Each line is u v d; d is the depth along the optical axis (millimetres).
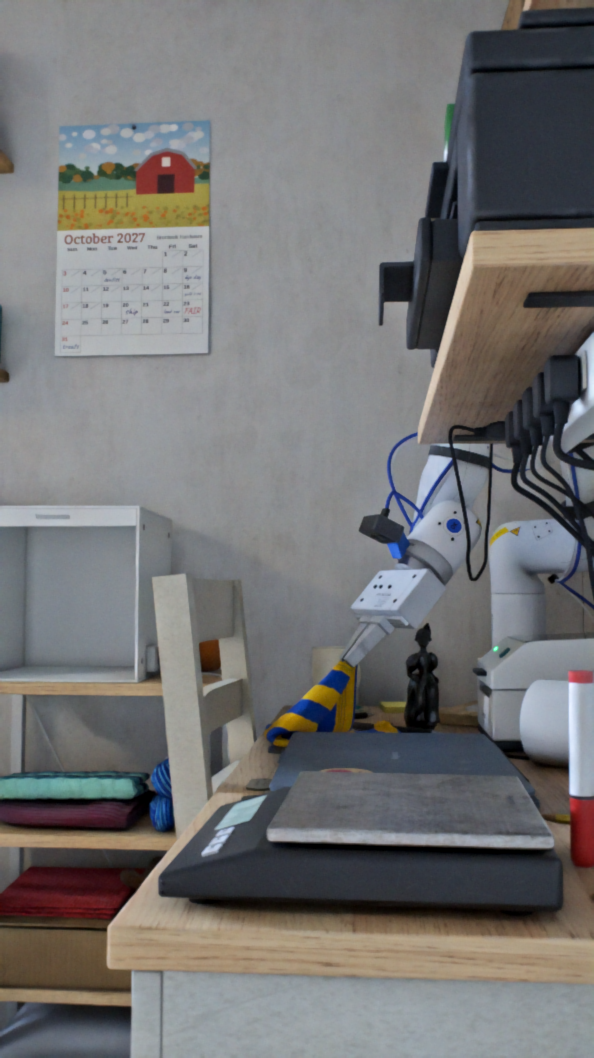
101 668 1633
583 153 572
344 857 569
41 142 1779
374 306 1711
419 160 1720
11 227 1773
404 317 1705
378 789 692
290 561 1695
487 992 542
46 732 1710
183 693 951
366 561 1684
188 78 1764
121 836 1395
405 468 1689
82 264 1752
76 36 1786
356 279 1716
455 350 749
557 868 555
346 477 1696
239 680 1303
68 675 1491
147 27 1776
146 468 1725
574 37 577
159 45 1772
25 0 1799
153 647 1472
